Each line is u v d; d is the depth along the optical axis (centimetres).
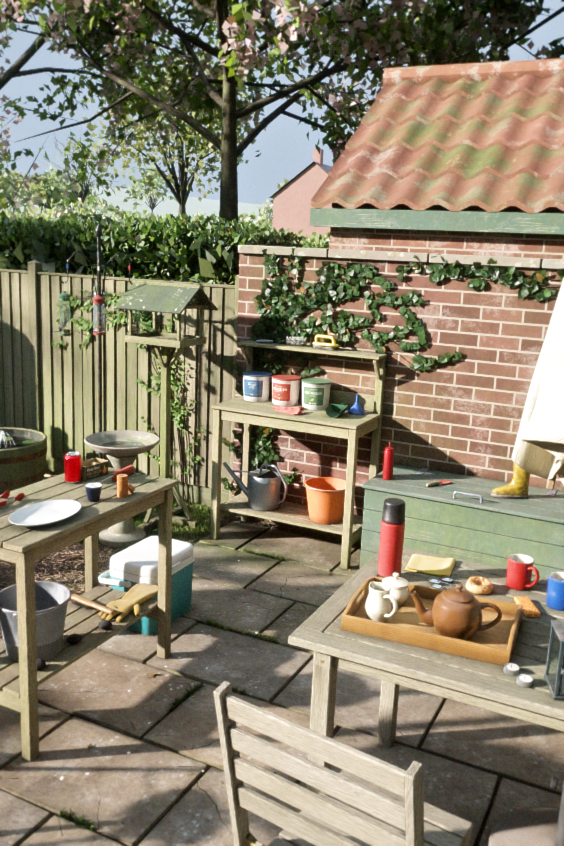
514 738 304.1
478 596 251.3
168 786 269.1
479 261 432.3
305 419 449.1
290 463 509.1
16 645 293.0
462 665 209.1
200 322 496.2
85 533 289.9
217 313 517.9
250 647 363.8
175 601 383.4
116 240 571.6
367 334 468.8
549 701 194.0
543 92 524.7
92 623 327.4
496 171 472.5
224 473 537.6
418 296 453.5
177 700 317.1
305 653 360.4
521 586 256.2
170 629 350.4
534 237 454.6
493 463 451.5
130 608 337.9
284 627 384.2
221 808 259.7
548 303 423.4
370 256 458.7
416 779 140.3
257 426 515.0
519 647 219.9
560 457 199.1
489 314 437.9
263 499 486.0
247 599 412.5
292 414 457.4
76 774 273.2
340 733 302.4
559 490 438.0
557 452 200.8
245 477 520.1
